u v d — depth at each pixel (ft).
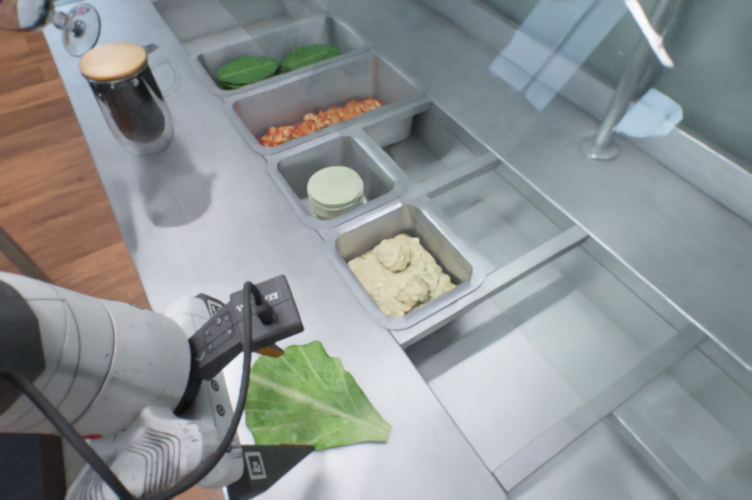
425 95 2.734
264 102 2.778
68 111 7.370
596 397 1.634
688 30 2.071
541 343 2.132
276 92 2.778
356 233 2.120
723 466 1.814
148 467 0.788
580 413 1.600
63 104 7.482
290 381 1.658
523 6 2.772
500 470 1.489
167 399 0.871
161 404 0.864
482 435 1.883
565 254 2.279
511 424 1.910
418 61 2.948
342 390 1.639
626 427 1.574
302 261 1.991
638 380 1.672
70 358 0.706
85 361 0.727
